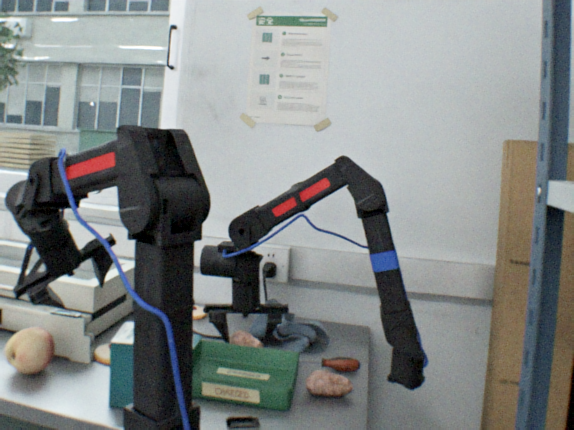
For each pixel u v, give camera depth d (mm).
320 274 1196
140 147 512
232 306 969
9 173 1501
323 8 1255
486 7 1178
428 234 1175
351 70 1235
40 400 730
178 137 563
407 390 1162
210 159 1294
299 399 808
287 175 1252
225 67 1301
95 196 1426
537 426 555
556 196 514
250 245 959
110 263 774
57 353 880
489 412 959
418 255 1177
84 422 693
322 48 1251
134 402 502
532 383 560
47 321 885
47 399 736
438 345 1155
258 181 1266
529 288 566
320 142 1240
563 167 568
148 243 506
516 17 1163
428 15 1205
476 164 1163
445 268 1139
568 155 934
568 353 907
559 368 910
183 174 575
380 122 1214
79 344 875
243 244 930
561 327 915
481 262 1147
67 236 712
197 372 872
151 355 489
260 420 735
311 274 1201
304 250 1207
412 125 1198
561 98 573
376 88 1220
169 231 495
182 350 507
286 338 1027
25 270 712
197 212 527
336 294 1210
